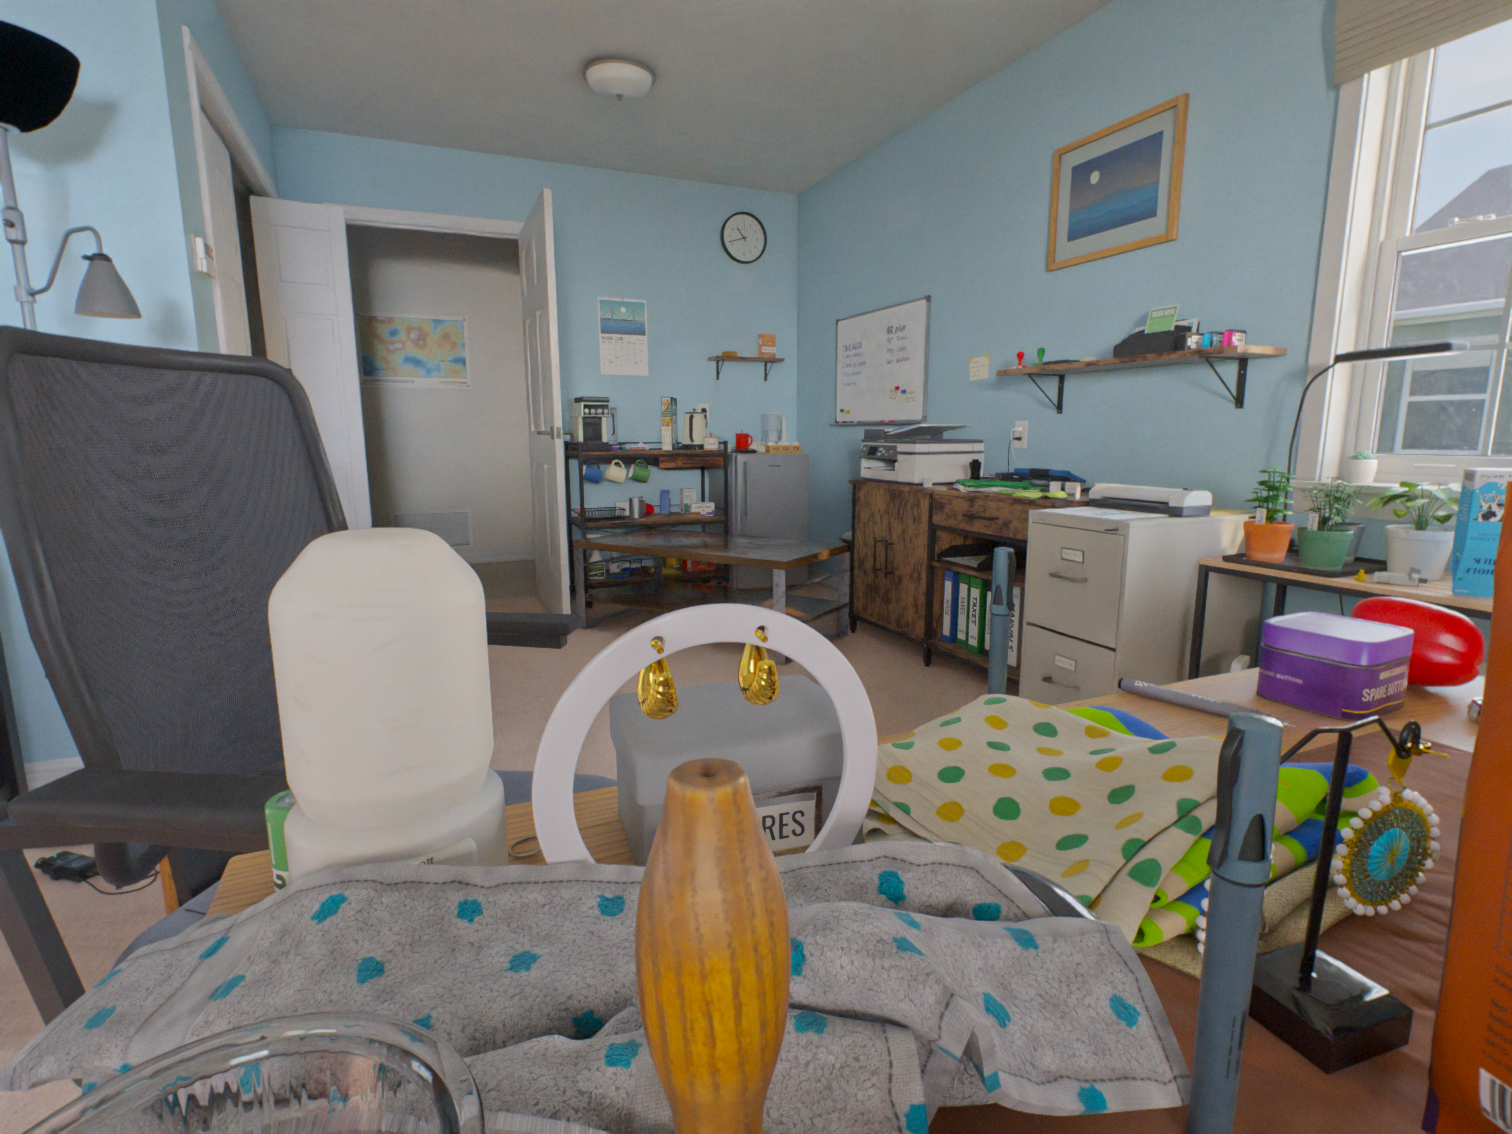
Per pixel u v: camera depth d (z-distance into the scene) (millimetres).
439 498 5666
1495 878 202
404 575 297
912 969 206
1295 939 318
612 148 4131
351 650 286
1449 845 405
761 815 375
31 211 1946
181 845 587
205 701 852
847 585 3718
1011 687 2983
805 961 218
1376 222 2113
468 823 319
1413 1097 252
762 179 4643
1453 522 1925
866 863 281
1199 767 382
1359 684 571
